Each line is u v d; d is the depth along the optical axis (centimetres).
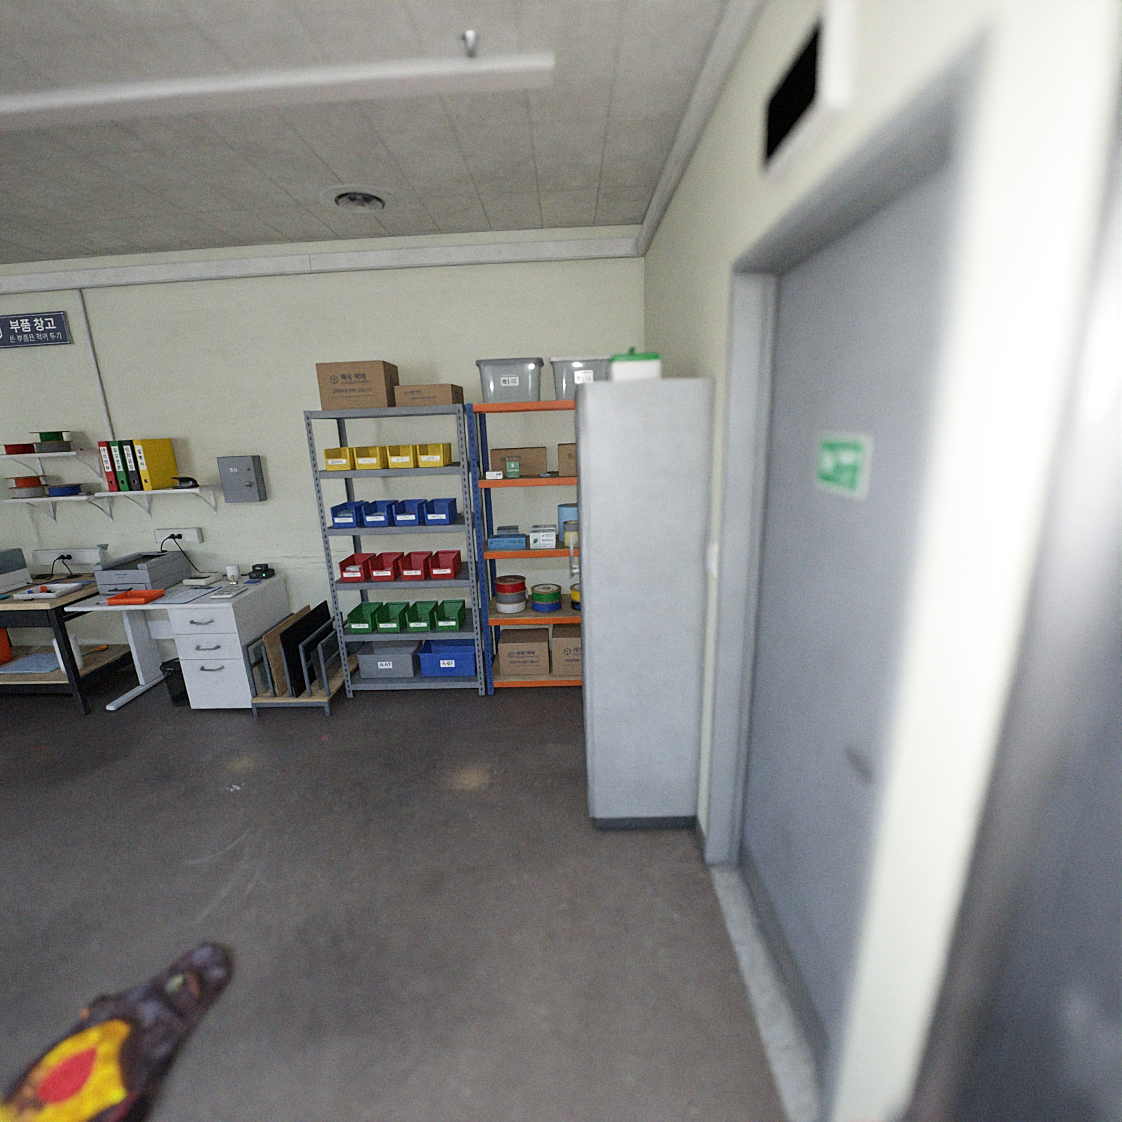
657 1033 141.2
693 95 163.1
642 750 204.3
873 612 102.7
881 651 100.3
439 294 309.9
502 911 180.0
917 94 66.9
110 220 258.7
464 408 289.9
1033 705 31.0
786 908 149.6
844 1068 95.0
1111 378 25.7
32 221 253.4
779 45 109.6
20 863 205.0
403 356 319.3
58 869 201.9
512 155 216.4
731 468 157.5
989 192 57.2
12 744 288.8
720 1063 133.6
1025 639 31.4
